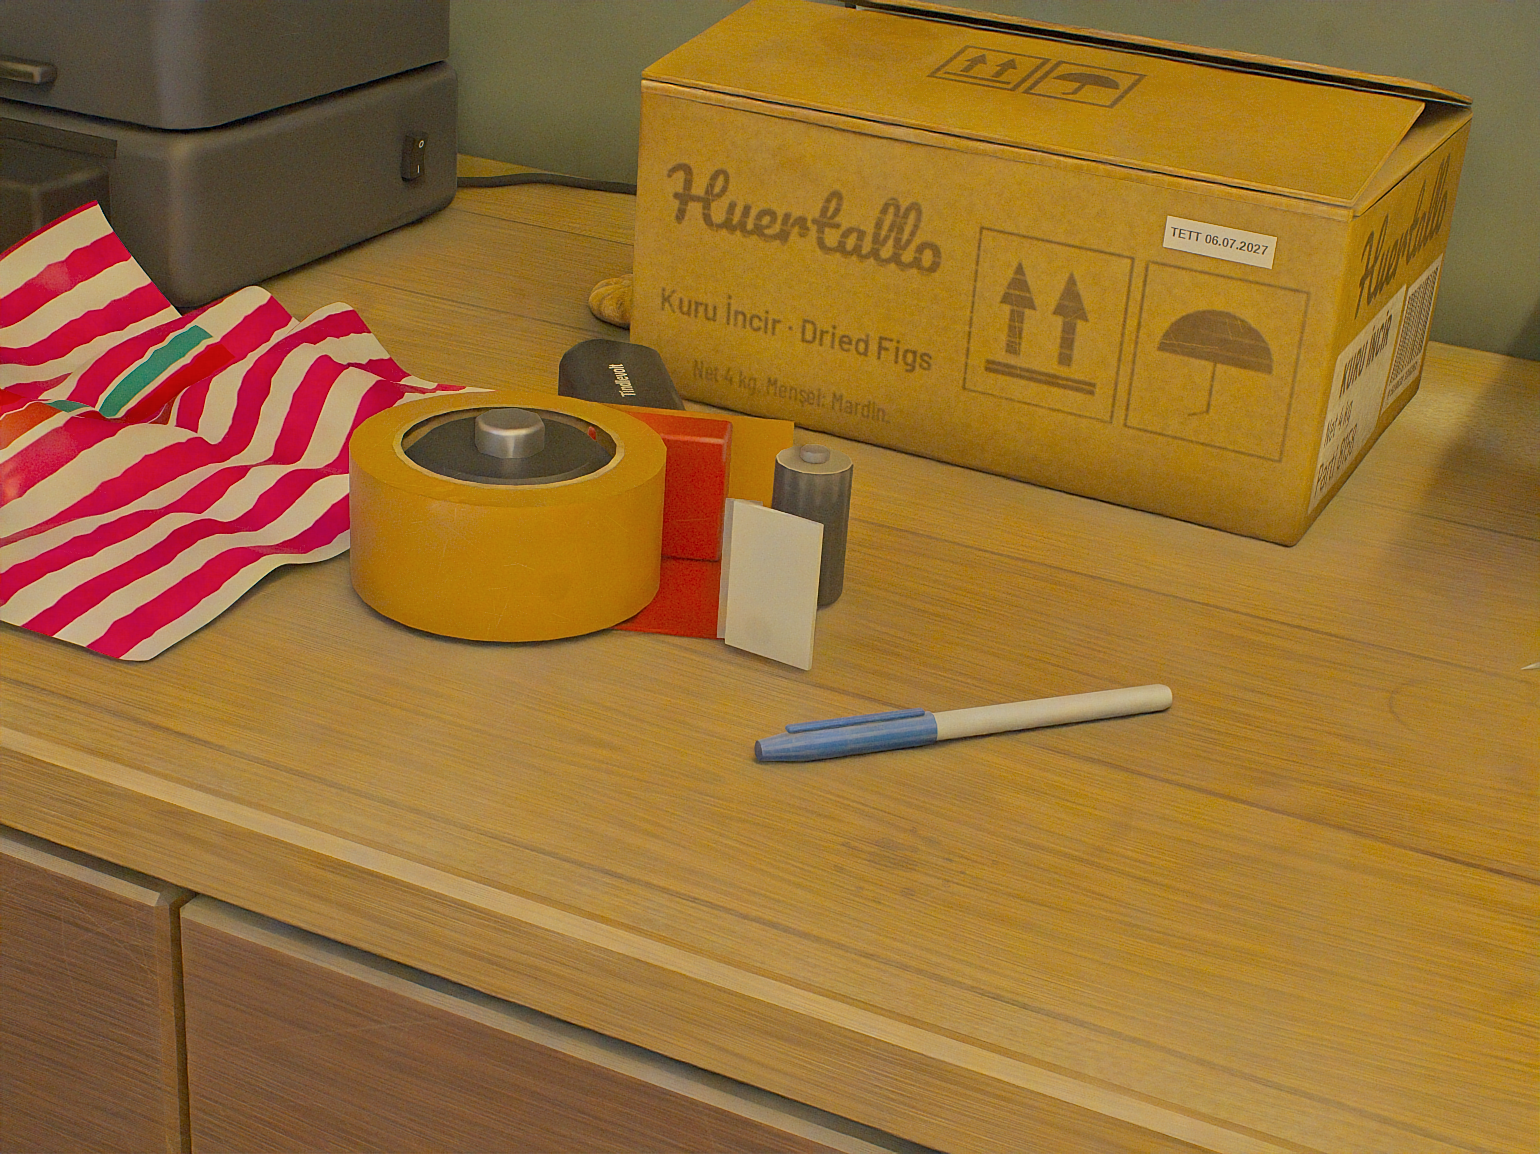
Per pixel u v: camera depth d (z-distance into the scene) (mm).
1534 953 620
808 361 938
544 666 737
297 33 1038
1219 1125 542
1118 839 661
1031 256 875
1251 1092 555
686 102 922
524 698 716
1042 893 631
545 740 692
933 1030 569
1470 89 1082
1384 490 933
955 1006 579
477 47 1309
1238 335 847
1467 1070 569
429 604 741
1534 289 1102
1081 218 860
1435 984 603
